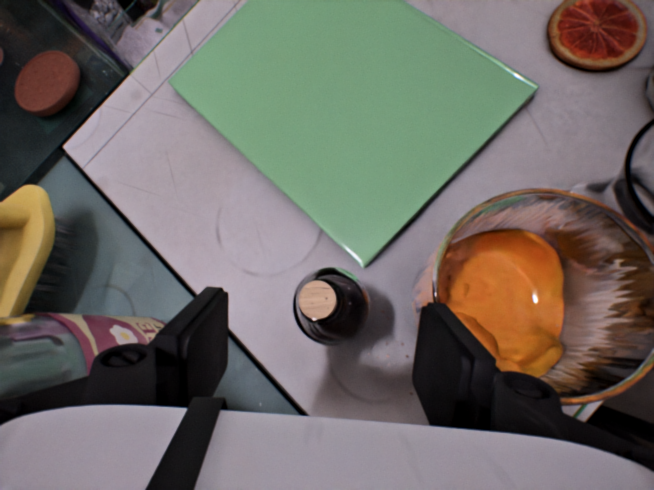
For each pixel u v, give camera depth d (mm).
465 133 237
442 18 271
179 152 292
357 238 236
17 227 258
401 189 238
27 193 266
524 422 65
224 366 122
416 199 234
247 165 277
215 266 265
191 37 315
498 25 261
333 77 266
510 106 235
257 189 271
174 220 280
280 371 240
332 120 258
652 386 953
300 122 263
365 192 242
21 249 256
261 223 265
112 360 76
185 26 319
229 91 281
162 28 998
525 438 51
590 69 238
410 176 238
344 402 228
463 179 243
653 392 949
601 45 238
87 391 65
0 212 242
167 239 277
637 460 62
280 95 271
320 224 244
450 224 238
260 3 293
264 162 262
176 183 287
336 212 243
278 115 268
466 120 239
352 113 256
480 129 236
